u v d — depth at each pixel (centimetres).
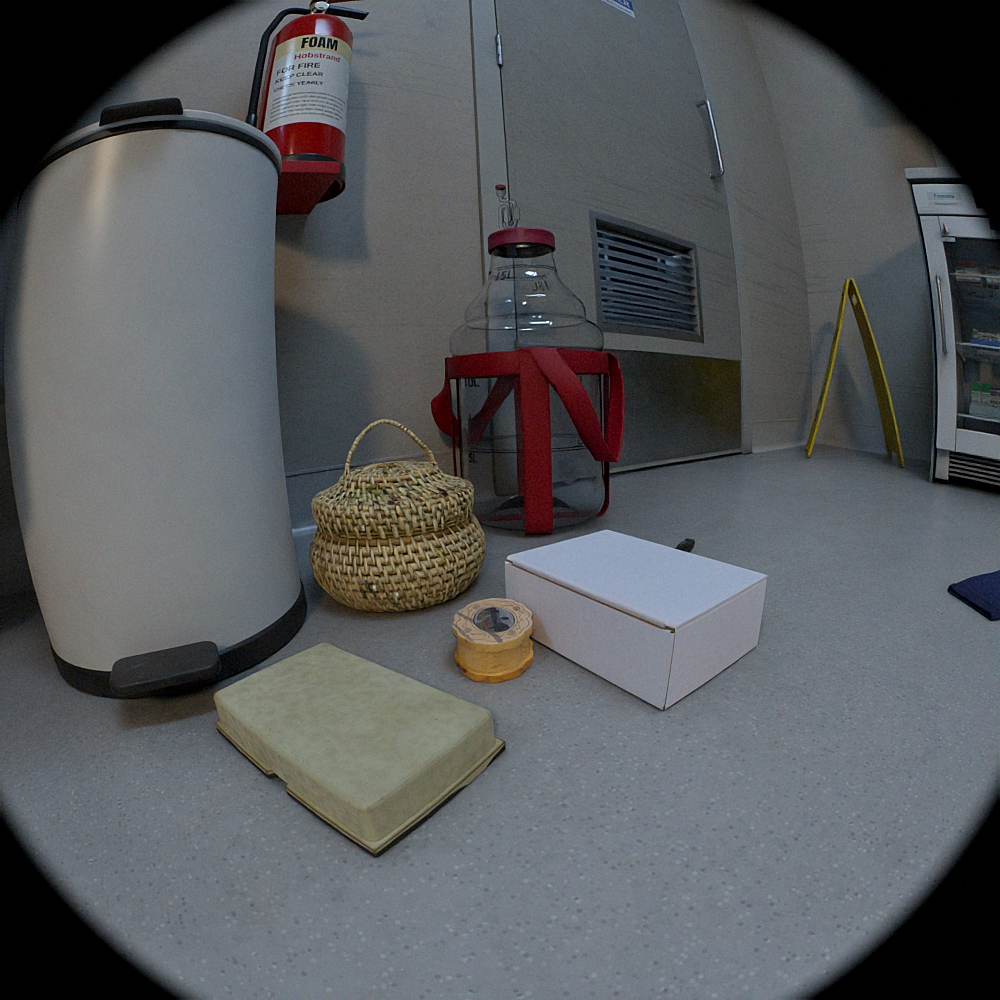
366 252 80.0
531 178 93.1
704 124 121.2
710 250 128.9
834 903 14.2
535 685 37.5
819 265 162.0
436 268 87.8
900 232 125.2
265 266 39.9
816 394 180.0
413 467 53.9
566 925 16.9
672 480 113.1
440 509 49.9
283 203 65.3
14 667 34.1
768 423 160.9
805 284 169.5
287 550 46.9
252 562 40.5
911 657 32.5
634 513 85.9
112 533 30.7
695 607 33.3
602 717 32.9
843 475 114.1
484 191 88.0
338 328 80.6
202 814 22.6
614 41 96.4
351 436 85.9
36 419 27.0
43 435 27.3
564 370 67.0
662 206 115.4
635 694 34.7
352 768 23.9
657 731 30.6
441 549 50.2
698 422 135.6
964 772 18.3
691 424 133.8
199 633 36.0
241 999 11.4
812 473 117.5
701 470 124.9
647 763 27.7
